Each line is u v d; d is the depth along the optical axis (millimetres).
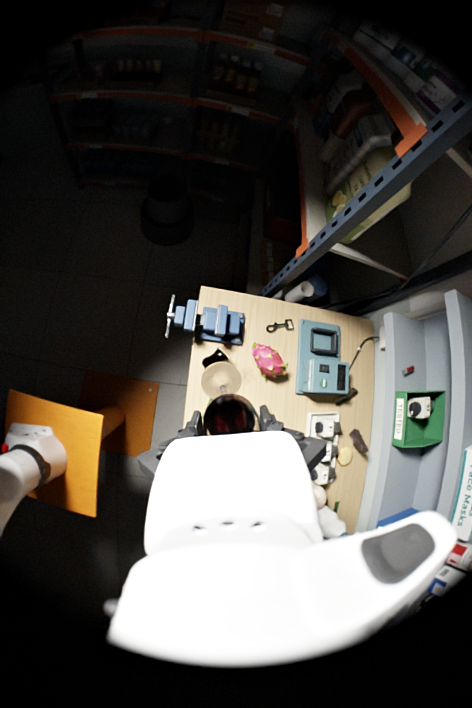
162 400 1466
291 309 796
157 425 1424
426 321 629
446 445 470
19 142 1337
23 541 927
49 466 449
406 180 295
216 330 635
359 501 711
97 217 1599
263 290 930
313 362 690
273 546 56
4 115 978
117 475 1285
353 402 784
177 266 1674
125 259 1592
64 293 1435
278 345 758
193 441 168
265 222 1272
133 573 53
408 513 467
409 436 536
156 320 1562
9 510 262
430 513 57
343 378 703
